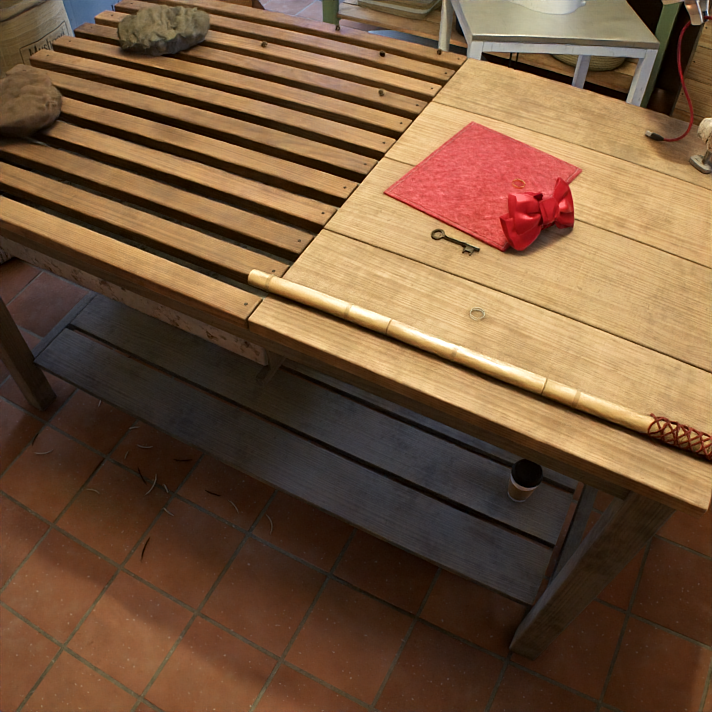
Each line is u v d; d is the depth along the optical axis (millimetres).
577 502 1632
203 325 1079
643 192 1075
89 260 989
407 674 1385
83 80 1297
